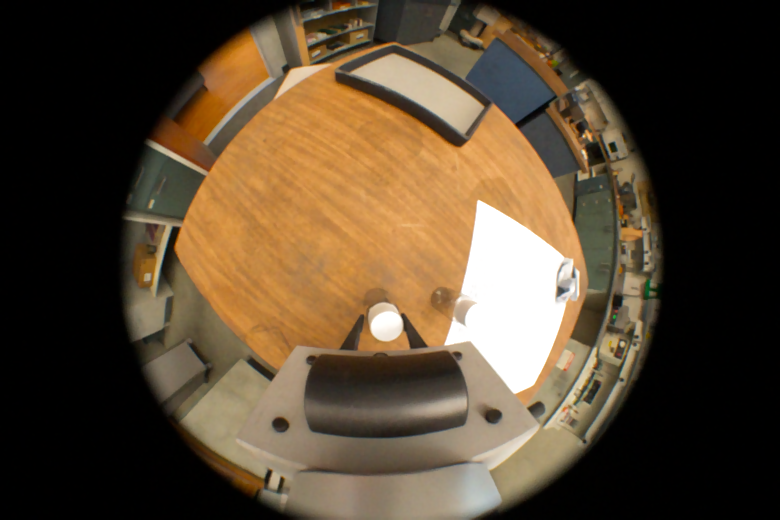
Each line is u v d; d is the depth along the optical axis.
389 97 0.204
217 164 0.167
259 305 0.204
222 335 0.873
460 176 0.252
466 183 0.255
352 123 0.215
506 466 0.638
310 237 0.216
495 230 0.269
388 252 0.236
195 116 0.560
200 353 0.791
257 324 0.203
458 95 0.240
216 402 0.373
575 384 0.595
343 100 0.207
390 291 0.240
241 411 0.466
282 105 0.184
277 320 0.210
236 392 0.553
